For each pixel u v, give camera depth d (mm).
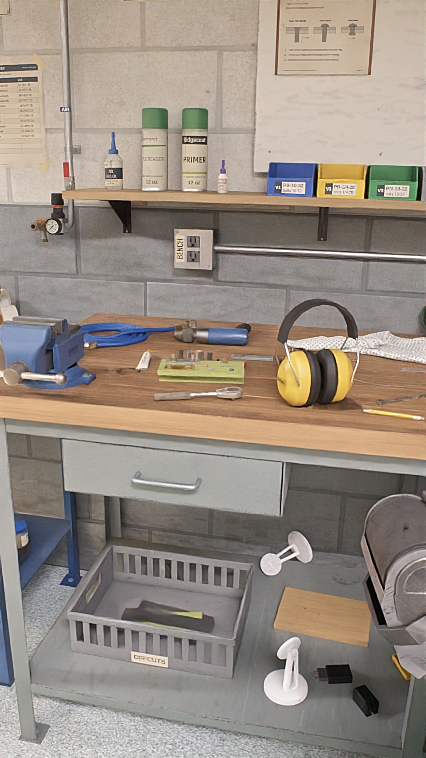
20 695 1491
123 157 1739
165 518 2061
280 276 1751
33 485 2126
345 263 1705
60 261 1867
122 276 1845
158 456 1232
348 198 1463
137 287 1845
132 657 1539
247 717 1395
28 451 2092
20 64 1717
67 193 1593
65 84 1656
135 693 1454
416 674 497
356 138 1577
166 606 1735
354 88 1544
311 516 1952
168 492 1251
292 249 1704
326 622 1668
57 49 1689
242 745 1533
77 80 1702
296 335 1673
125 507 2079
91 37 1661
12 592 1397
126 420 1176
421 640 465
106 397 1216
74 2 1642
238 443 1181
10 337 1166
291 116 1593
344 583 1856
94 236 1824
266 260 1745
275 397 1231
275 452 1171
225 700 1439
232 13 1575
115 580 1843
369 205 1457
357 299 1728
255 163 1645
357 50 1510
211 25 1594
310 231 1699
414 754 1311
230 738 1552
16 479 2133
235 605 1747
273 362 1445
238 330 1555
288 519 1971
